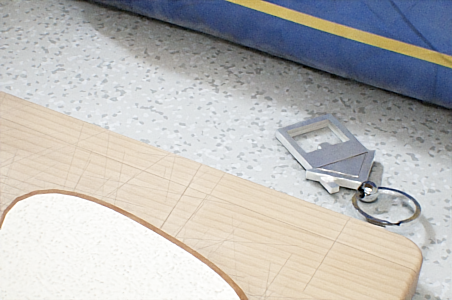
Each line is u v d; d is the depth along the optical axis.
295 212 0.438
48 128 0.470
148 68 0.543
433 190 0.484
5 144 0.460
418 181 0.489
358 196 0.467
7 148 0.458
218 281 0.389
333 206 0.472
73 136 0.467
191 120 0.513
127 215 0.412
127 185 0.445
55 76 0.534
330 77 0.547
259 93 0.533
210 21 0.547
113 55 0.550
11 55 0.545
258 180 0.483
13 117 0.475
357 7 0.500
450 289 0.438
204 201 0.440
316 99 0.532
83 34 0.563
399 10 0.491
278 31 0.530
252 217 0.435
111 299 0.379
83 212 0.412
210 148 0.498
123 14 0.580
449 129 0.520
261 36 0.538
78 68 0.540
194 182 0.449
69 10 0.580
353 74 0.531
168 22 0.577
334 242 0.426
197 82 0.537
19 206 0.412
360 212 0.456
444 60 0.498
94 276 0.387
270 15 0.525
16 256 0.392
